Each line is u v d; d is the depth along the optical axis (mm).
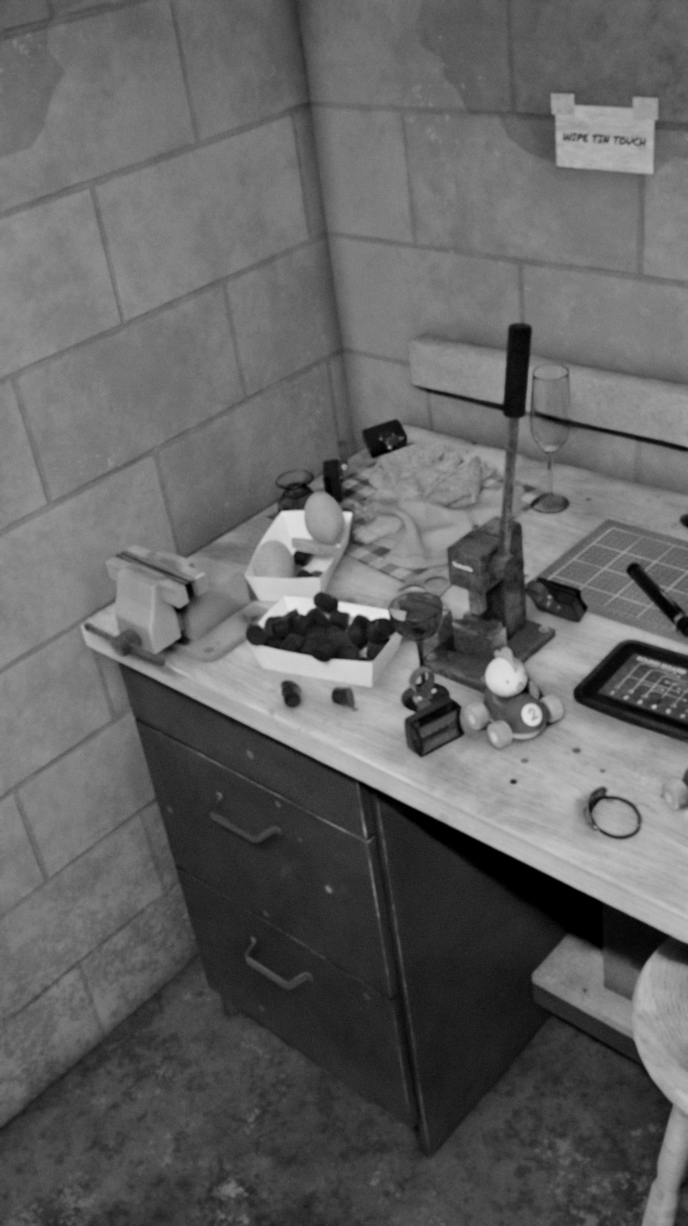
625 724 1440
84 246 1743
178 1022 2290
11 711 1890
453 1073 1972
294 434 2177
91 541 1907
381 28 1820
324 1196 1972
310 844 1708
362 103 1910
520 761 1408
